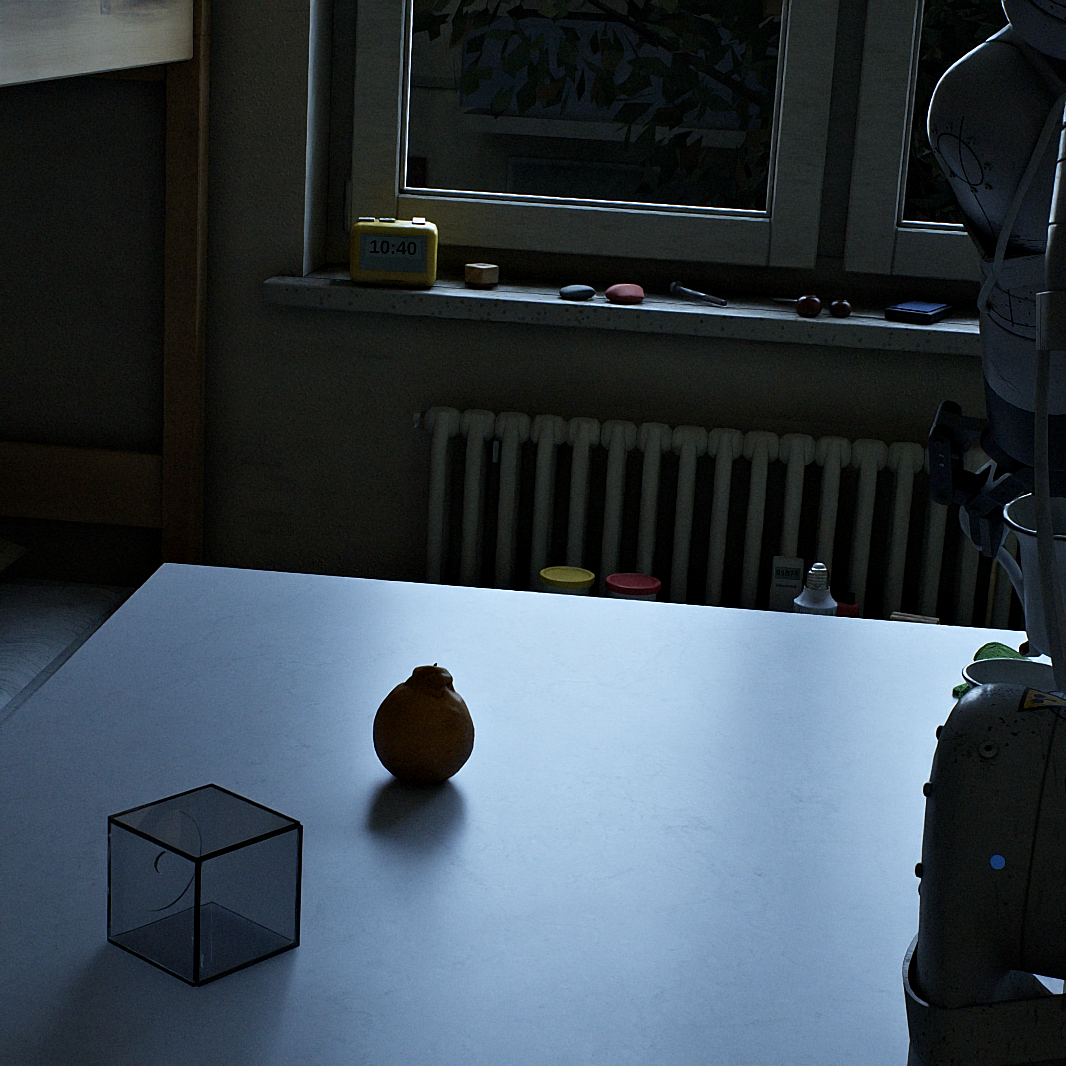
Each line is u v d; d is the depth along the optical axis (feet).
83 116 8.992
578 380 9.039
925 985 2.242
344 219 9.251
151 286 9.144
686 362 8.968
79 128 9.006
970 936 2.193
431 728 4.729
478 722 5.228
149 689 5.328
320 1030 3.696
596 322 8.769
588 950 4.052
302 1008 3.769
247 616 5.951
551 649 5.814
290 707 5.258
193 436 9.065
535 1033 3.728
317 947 4.003
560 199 9.157
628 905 4.256
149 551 9.450
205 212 8.921
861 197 8.980
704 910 4.253
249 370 9.189
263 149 8.941
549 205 9.141
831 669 5.778
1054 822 2.143
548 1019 3.779
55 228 9.127
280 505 9.327
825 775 5.009
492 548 9.269
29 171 9.077
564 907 4.231
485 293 8.893
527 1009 3.811
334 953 3.983
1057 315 2.166
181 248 8.865
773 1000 3.896
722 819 4.714
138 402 9.282
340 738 5.070
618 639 5.933
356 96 9.110
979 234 3.179
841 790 4.922
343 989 3.847
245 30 8.825
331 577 6.365
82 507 9.244
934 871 2.203
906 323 8.729
